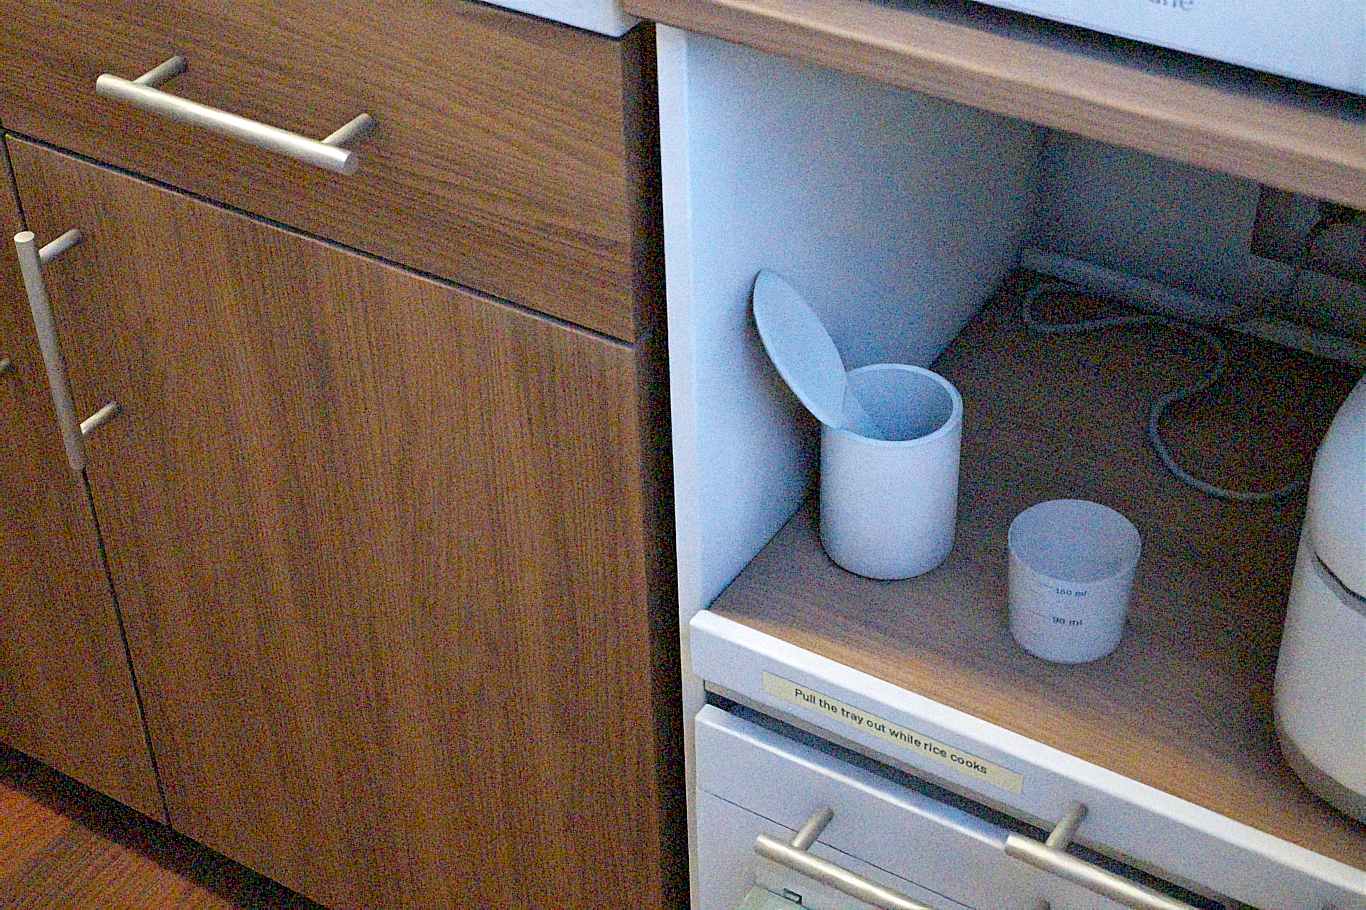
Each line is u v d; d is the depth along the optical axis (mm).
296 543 1394
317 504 1359
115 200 1304
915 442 1166
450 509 1289
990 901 1183
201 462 1403
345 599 1398
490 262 1157
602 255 1110
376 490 1318
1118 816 1096
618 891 1407
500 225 1138
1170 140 873
